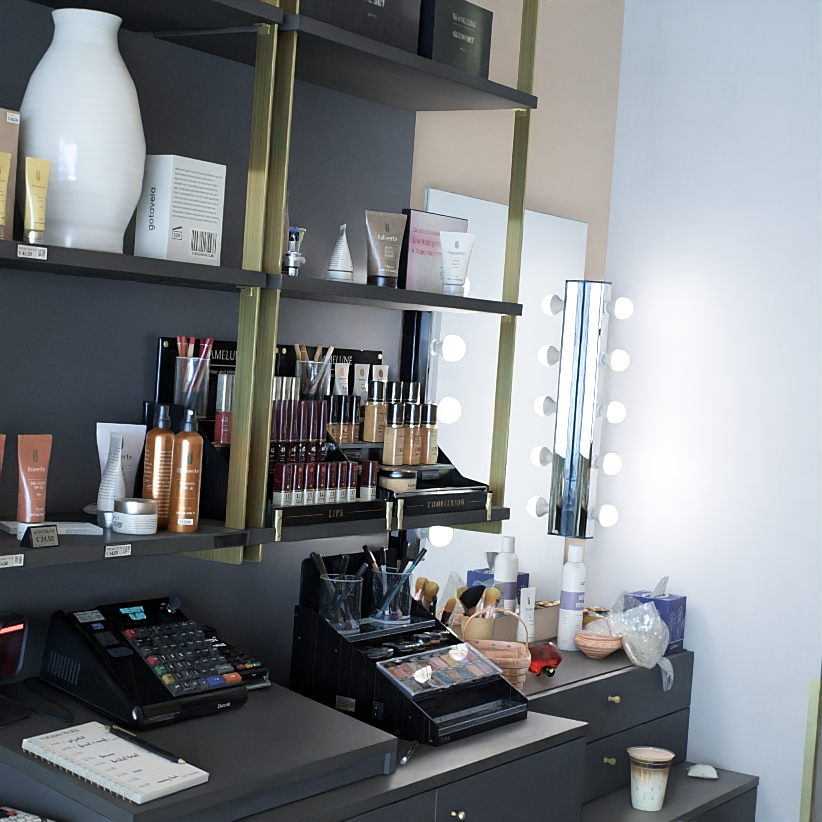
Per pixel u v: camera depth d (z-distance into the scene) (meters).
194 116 2.672
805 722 3.729
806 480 3.731
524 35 3.057
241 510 2.429
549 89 3.696
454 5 2.935
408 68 2.698
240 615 2.874
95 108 2.184
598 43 3.877
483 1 3.431
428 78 2.783
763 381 3.786
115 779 2.119
